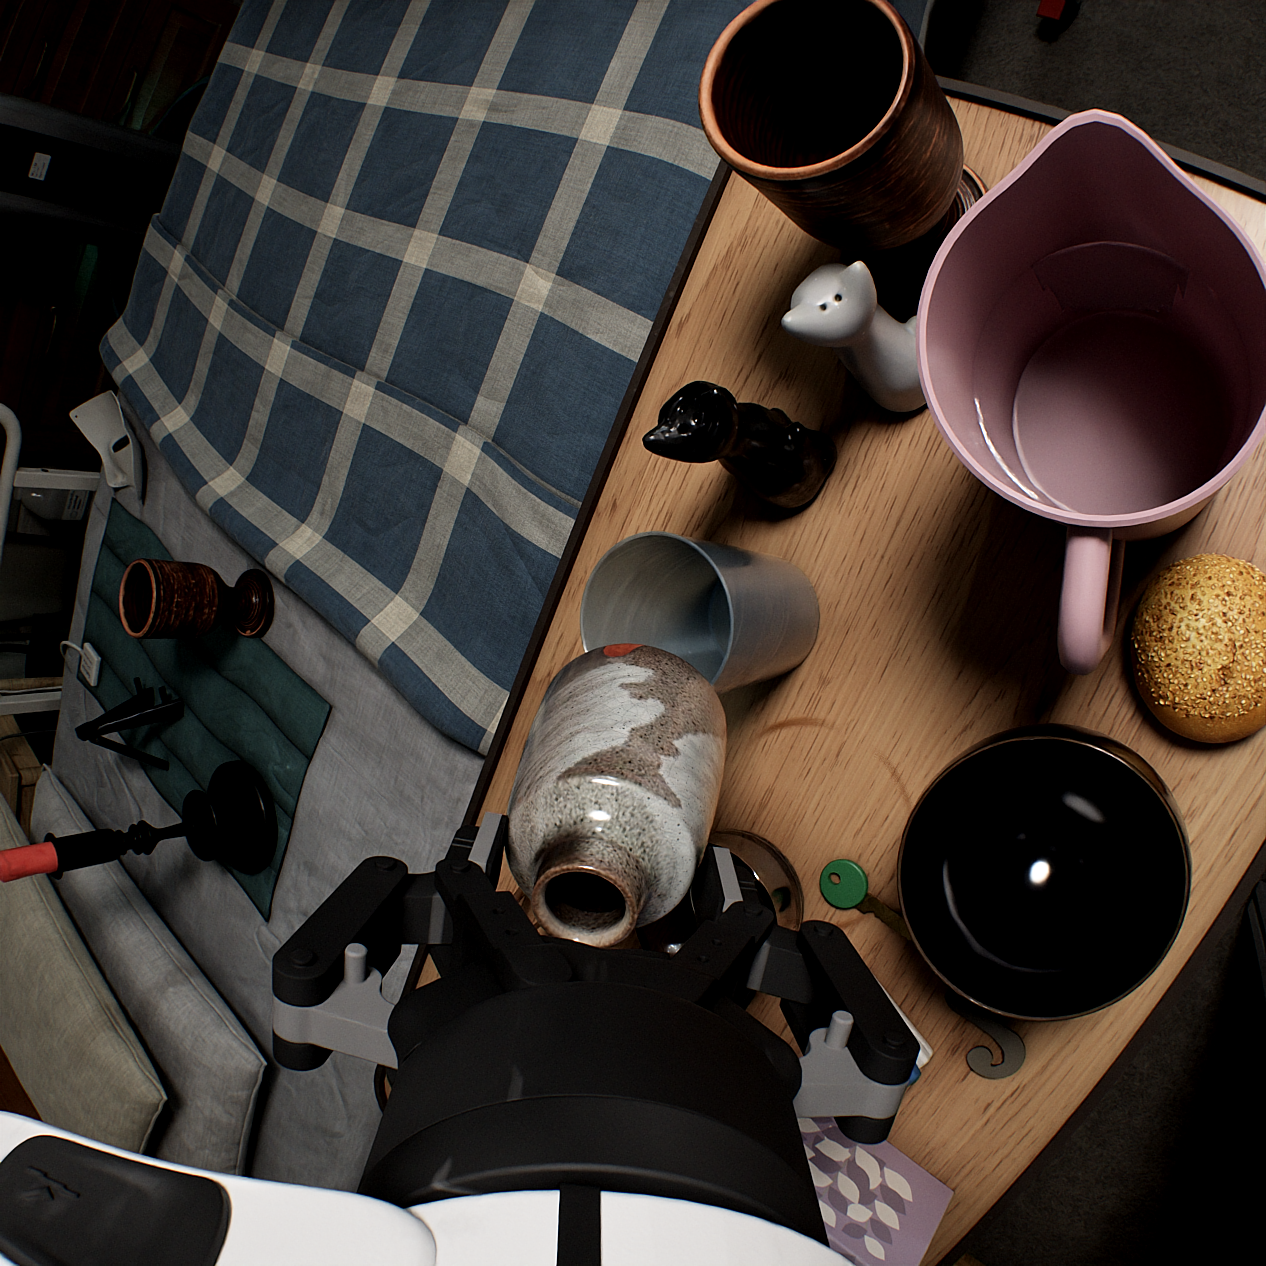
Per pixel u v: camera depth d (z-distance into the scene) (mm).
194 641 1024
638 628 483
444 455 770
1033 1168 363
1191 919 335
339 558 836
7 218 1228
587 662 317
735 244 445
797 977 217
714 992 180
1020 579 377
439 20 787
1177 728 324
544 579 714
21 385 1913
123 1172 81
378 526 819
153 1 1661
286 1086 980
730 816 456
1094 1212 991
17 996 943
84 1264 67
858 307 311
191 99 1644
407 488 796
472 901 196
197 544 1027
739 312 446
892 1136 409
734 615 452
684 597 468
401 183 812
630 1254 77
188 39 1793
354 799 869
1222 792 330
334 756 885
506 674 736
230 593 903
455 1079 120
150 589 868
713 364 455
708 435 343
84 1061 877
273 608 931
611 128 677
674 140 637
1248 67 849
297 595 850
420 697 741
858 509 416
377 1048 163
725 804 458
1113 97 956
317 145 888
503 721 528
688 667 321
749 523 447
